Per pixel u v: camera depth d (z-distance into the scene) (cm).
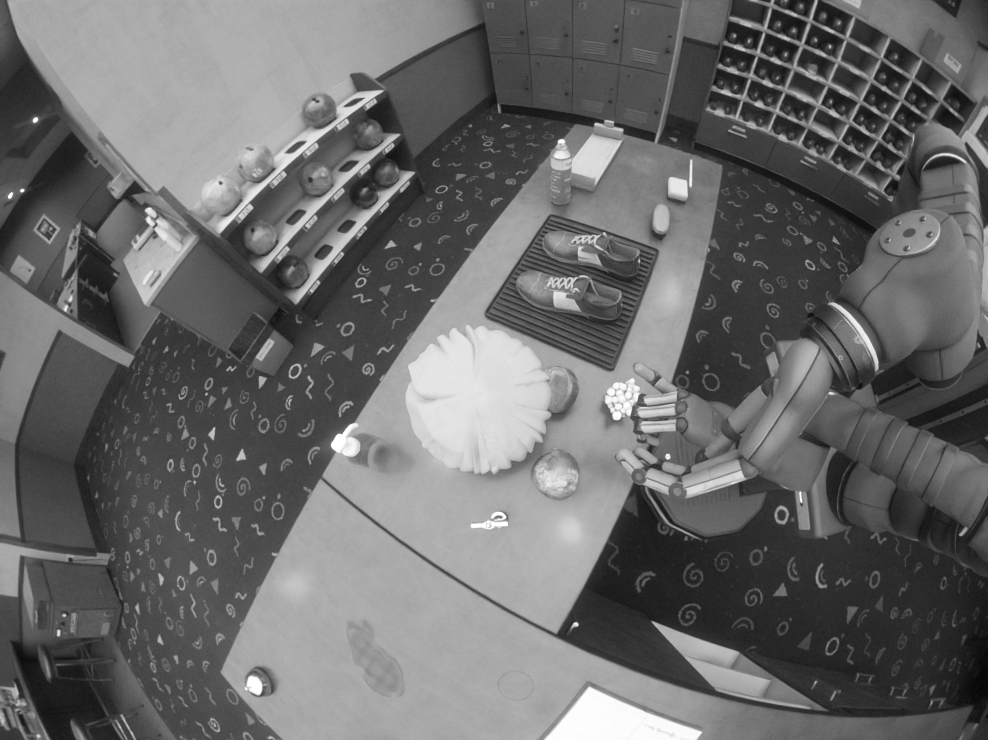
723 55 172.4
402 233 231.2
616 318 75.4
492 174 248.8
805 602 99.8
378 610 56.8
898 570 87.5
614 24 170.3
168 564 142.3
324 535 64.8
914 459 16.3
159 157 94.1
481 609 55.5
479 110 294.3
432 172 261.7
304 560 62.5
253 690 43.8
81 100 44.5
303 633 54.8
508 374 57.3
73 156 395.2
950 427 28.5
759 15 126.8
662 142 249.1
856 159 154.9
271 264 157.7
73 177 427.2
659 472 23.4
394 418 75.1
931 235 8.9
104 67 45.5
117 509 162.7
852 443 23.5
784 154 188.7
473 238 218.6
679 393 36.6
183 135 99.5
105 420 206.0
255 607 57.6
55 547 92.5
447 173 257.7
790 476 30.5
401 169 232.0
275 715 44.2
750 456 18.2
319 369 190.3
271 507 156.1
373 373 183.9
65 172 392.4
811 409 15.7
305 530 65.6
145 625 119.8
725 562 118.9
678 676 51.5
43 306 125.0
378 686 49.0
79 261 302.5
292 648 53.0
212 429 182.8
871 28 73.4
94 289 275.9
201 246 138.7
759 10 123.3
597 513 61.0
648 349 74.3
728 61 158.2
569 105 254.2
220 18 78.0
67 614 70.2
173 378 209.3
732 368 157.4
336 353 193.5
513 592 56.4
